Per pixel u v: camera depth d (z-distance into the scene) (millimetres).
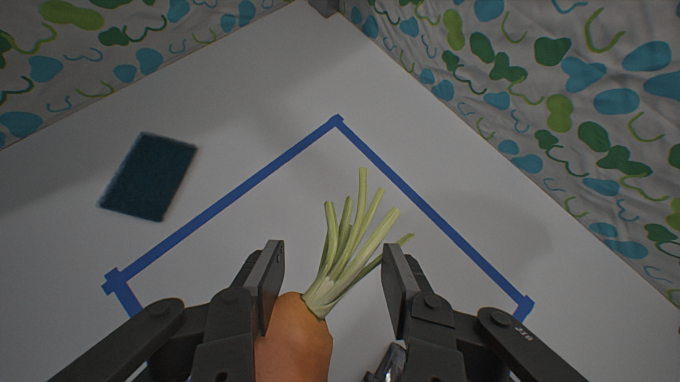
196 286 338
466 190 429
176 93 431
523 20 317
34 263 326
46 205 351
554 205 438
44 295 316
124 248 344
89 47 354
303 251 367
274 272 106
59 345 301
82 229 346
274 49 486
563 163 391
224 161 400
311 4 528
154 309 73
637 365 364
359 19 510
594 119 327
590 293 392
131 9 356
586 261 409
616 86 292
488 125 445
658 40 249
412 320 74
